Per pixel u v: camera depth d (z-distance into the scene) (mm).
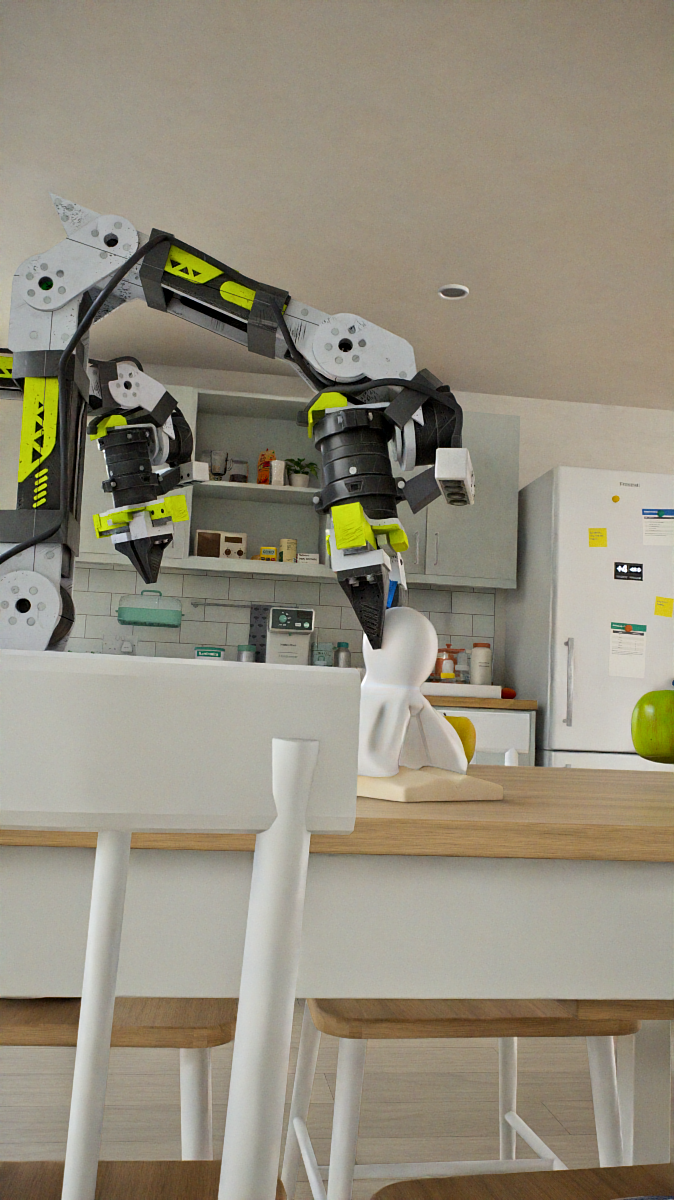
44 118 2663
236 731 400
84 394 863
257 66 2411
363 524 761
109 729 387
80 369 843
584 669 3975
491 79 2422
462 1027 1227
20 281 822
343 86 2473
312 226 3186
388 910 624
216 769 396
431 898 628
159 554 1324
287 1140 1572
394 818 612
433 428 838
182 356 4404
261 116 2612
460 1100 2200
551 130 2618
